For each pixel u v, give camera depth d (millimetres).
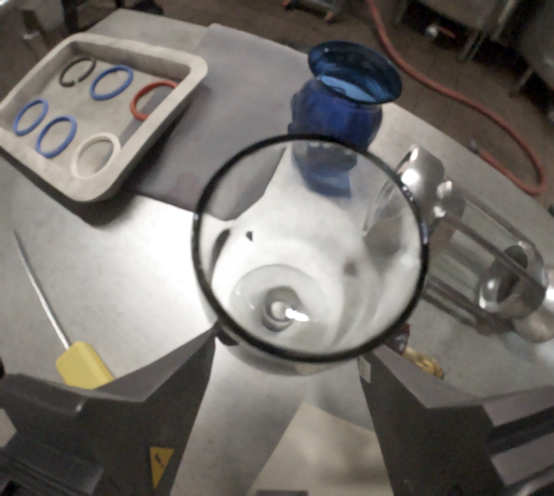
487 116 1588
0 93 565
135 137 208
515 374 195
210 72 271
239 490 154
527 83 1913
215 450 164
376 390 93
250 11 1784
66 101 253
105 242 209
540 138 1627
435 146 273
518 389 190
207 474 157
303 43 1657
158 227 218
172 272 206
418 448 63
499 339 206
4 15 421
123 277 201
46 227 208
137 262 206
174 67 248
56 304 187
